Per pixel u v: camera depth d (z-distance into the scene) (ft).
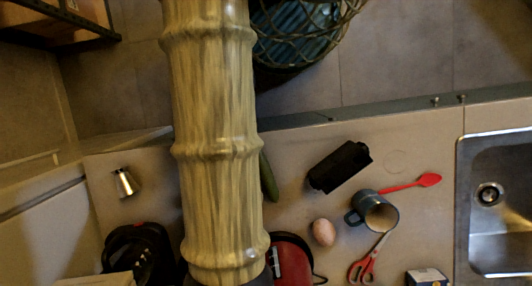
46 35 4.633
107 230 2.563
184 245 0.960
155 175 2.402
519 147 2.602
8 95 4.195
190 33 0.774
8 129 4.123
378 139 2.163
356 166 1.947
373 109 3.668
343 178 1.974
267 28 4.162
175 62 0.836
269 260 2.117
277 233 2.357
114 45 5.149
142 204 2.473
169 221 2.484
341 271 2.432
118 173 2.279
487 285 2.327
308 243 2.405
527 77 4.629
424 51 4.688
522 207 2.717
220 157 0.816
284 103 5.084
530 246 2.554
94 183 2.472
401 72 4.790
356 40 4.749
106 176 2.447
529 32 4.488
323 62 4.873
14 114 4.256
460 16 4.529
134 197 2.465
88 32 4.749
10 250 1.731
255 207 0.913
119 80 5.276
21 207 1.887
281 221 2.385
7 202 1.752
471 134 2.091
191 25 0.765
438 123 2.098
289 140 2.229
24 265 1.813
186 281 0.991
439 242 2.295
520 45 4.539
